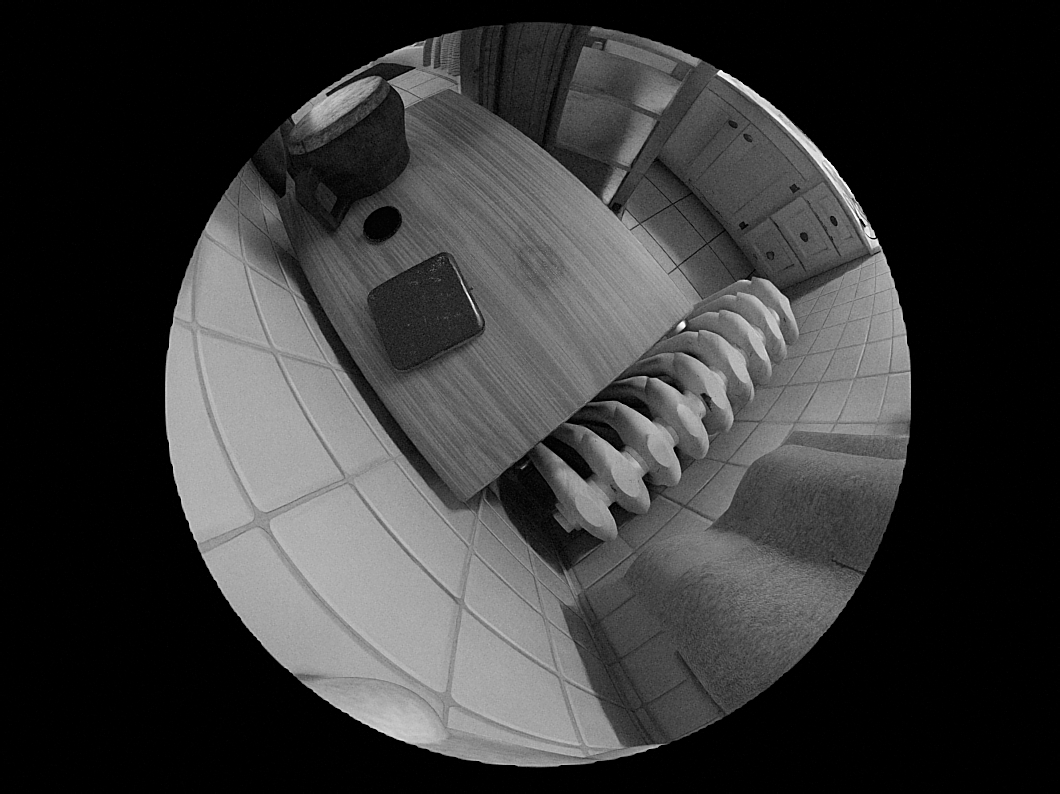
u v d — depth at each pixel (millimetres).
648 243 1209
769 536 242
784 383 605
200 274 101
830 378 455
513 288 347
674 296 363
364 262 332
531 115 684
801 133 467
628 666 301
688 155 991
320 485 164
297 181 217
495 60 435
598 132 797
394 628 125
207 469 74
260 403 148
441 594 195
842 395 390
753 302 538
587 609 478
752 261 1243
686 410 506
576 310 352
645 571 300
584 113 798
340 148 205
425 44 674
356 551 152
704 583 223
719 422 524
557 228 353
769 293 544
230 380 124
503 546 416
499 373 342
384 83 172
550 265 351
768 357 536
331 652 74
